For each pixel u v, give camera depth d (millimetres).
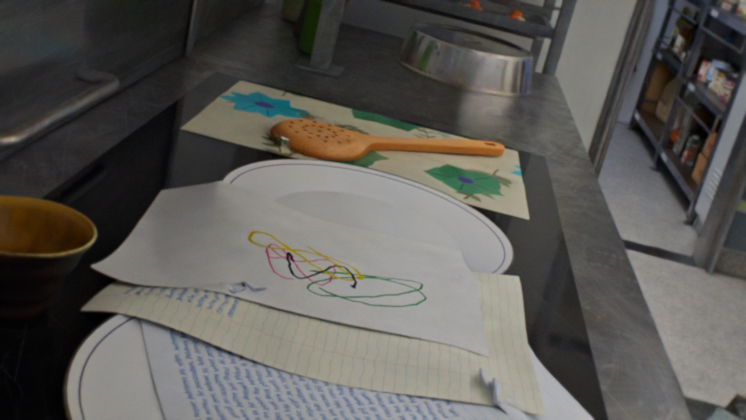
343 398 582
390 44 1796
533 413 598
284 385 581
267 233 754
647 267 3754
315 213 863
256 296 647
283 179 910
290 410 557
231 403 550
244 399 557
